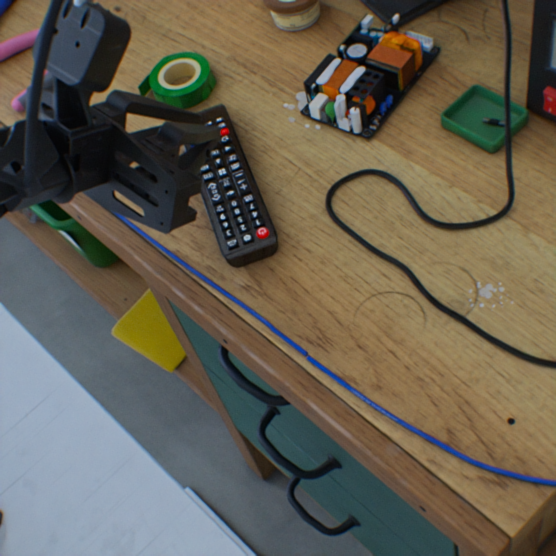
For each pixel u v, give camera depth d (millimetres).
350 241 725
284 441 1130
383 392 644
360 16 875
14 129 528
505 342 647
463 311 668
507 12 676
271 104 832
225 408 1315
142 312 1507
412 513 872
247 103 839
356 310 687
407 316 675
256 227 724
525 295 665
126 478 684
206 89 846
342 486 1047
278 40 880
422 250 706
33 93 429
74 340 1817
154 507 666
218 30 906
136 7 955
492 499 585
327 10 890
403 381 646
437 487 597
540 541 1182
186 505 662
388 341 666
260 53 874
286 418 1016
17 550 669
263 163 792
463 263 692
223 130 792
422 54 820
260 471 1526
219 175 762
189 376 1424
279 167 786
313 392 655
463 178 738
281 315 698
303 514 1153
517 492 584
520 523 573
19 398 745
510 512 578
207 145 643
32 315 1875
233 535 1506
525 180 724
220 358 850
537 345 640
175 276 741
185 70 871
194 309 722
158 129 653
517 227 700
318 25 880
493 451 603
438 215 722
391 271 701
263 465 1521
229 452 1608
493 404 622
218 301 719
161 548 647
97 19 502
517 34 819
